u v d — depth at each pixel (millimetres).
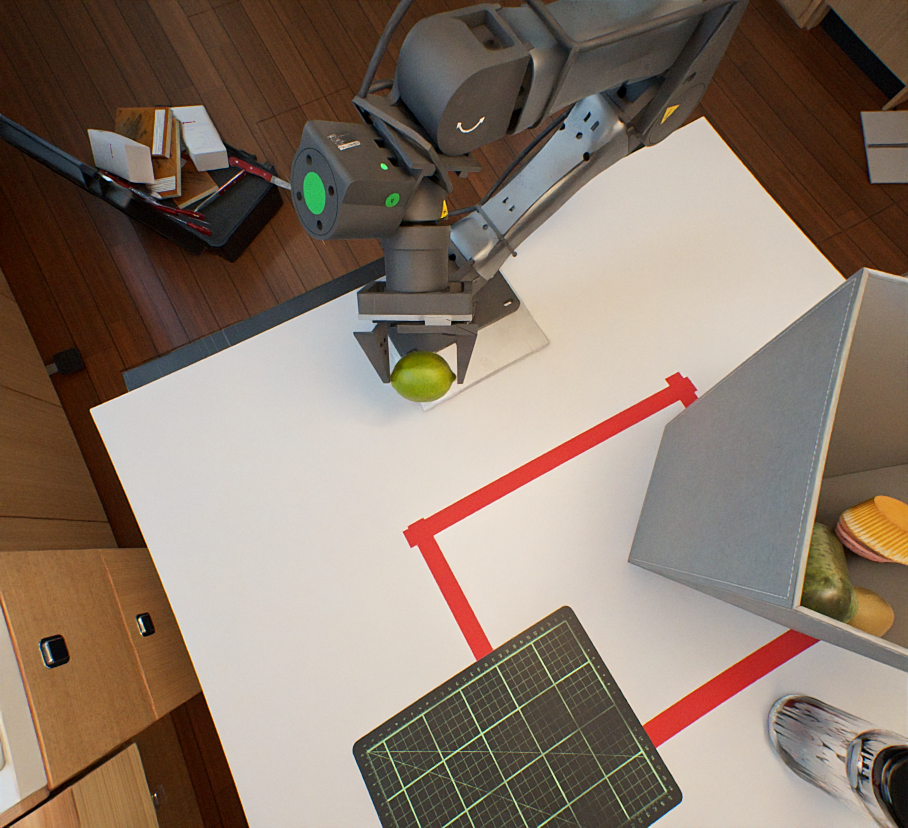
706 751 561
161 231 1299
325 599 590
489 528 616
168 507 614
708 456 485
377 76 1834
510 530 616
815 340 379
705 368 682
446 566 603
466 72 308
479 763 548
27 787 470
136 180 1458
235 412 648
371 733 553
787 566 313
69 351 1452
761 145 1789
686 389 673
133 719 619
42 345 1526
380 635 581
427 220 388
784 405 385
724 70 1871
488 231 517
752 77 1864
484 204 518
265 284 1603
